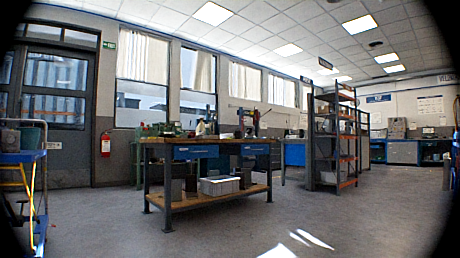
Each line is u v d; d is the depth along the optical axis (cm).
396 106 682.5
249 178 294.1
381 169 567.8
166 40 447.0
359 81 781.4
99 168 354.2
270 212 238.9
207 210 246.6
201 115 510.0
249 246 159.2
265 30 431.8
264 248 155.6
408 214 205.1
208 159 435.3
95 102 352.7
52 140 317.8
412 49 468.6
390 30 395.5
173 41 452.7
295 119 754.4
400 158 628.8
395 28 384.7
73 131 339.3
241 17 384.6
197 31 436.2
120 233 176.3
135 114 409.9
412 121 644.1
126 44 392.2
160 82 437.2
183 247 156.8
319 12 359.0
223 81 541.6
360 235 168.2
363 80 765.6
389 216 206.0
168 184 187.4
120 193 319.4
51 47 313.6
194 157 204.4
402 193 294.6
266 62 613.9
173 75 451.4
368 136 552.2
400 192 301.5
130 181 381.2
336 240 162.9
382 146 719.9
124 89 396.9
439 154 547.9
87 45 353.2
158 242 163.5
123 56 388.7
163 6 345.6
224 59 545.8
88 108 355.7
